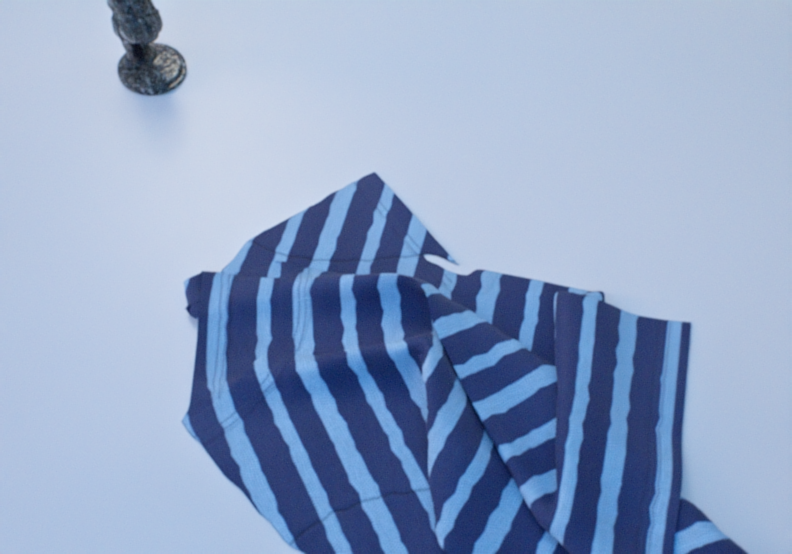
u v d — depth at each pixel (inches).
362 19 39.42
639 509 27.87
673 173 34.96
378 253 33.13
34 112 36.90
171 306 32.19
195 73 37.90
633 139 35.84
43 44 38.86
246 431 29.65
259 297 31.69
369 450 29.27
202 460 29.25
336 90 37.33
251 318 31.58
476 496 28.01
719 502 28.37
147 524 28.21
